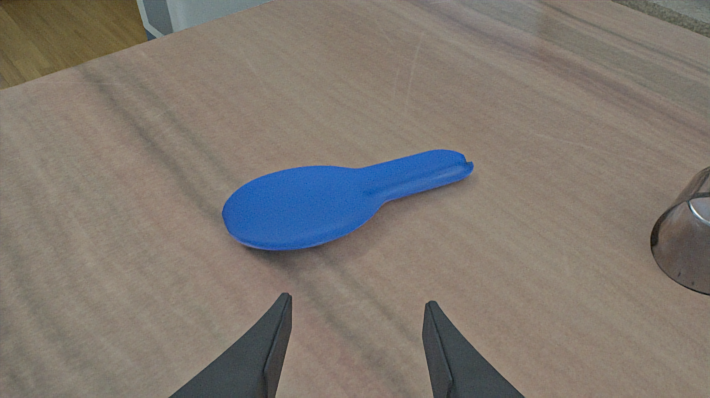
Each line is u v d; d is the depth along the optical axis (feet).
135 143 1.420
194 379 0.426
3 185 1.273
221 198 1.282
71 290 1.061
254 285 1.097
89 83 1.626
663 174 1.448
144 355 0.966
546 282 1.145
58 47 6.507
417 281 1.128
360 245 1.195
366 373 0.965
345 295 1.091
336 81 1.710
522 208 1.314
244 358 0.463
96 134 1.440
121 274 1.098
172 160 1.376
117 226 1.196
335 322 1.042
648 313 1.097
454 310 1.078
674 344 1.044
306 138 1.477
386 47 1.903
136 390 0.916
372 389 0.943
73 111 1.513
